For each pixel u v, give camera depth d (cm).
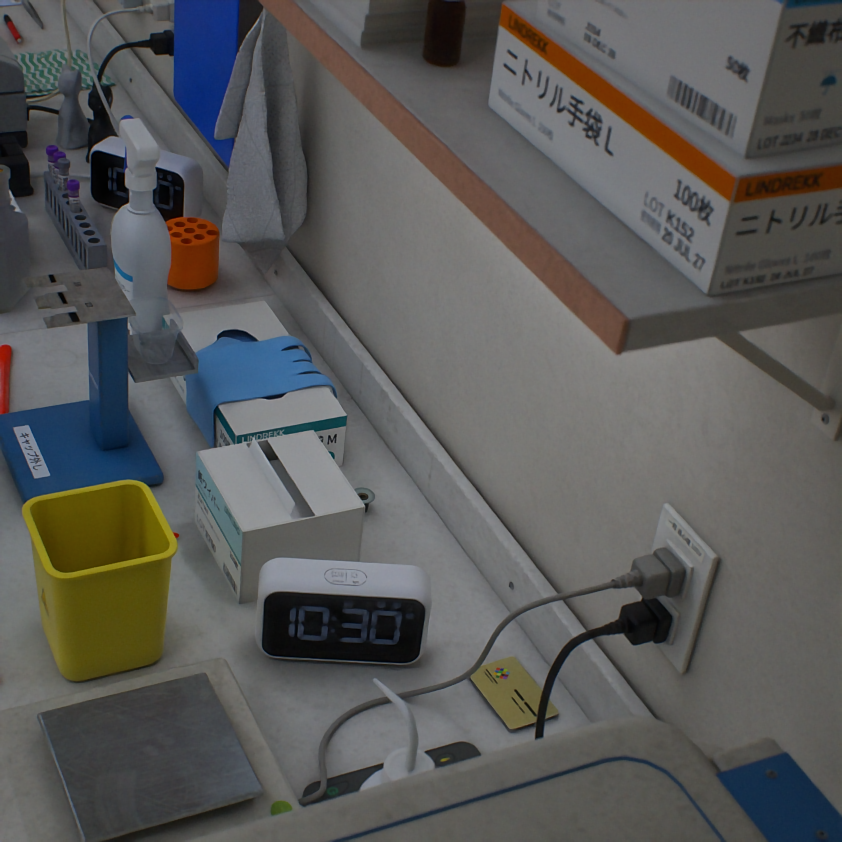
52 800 109.2
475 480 145.8
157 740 112.7
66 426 153.8
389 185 152.0
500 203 80.3
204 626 134.0
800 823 78.6
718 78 72.3
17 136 206.1
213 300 180.1
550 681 115.7
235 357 157.6
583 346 123.0
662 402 114.0
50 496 126.2
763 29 68.9
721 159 71.5
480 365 140.5
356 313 165.7
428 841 75.0
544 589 133.3
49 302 140.4
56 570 118.8
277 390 153.9
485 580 142.7
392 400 155.7
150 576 122.4
